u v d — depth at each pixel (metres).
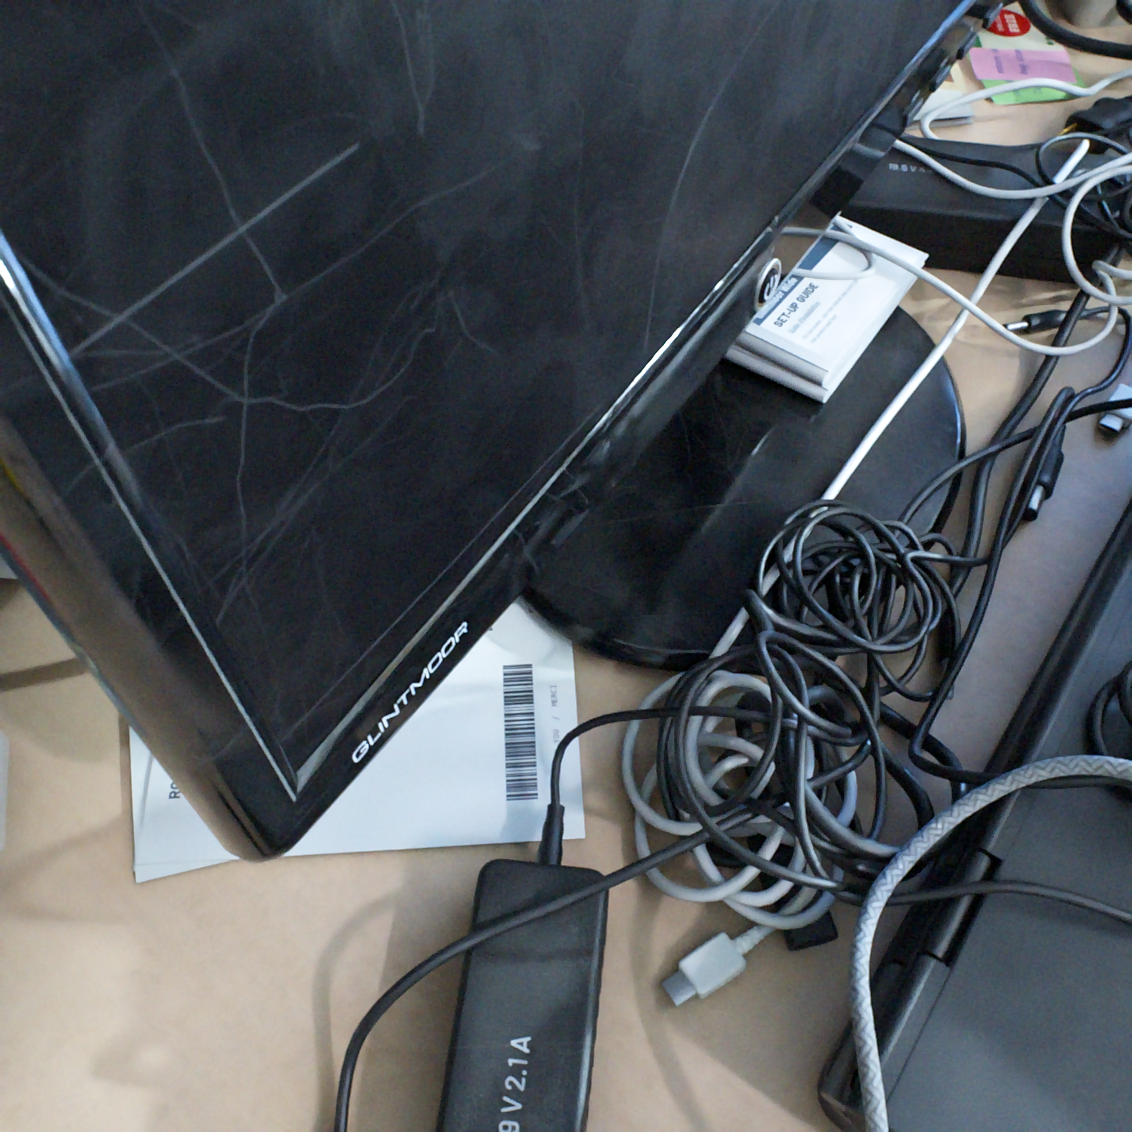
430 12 0.181
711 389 0.438
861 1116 0.267
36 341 0.143
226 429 0.184
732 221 0.330
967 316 0.460
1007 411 0.453
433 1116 0.313
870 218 0.484
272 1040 0.324
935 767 0.325
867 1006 0.274
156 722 0.204
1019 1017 0.277
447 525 0.264
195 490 0.185
